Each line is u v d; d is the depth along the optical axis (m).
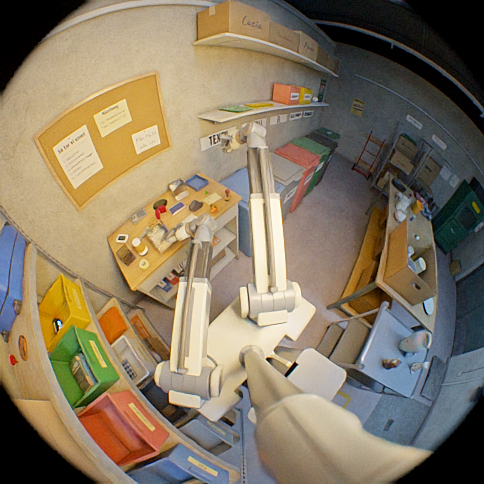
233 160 1.527
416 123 1.514
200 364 0.319
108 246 0.925
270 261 0.404
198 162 1.211
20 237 0.242
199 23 0.332
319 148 1.933
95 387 0.264
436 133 1.218
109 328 0.843
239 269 1.821
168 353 1.157
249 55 0.753
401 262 0.688
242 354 0.464
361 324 1.012
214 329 0.515
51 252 0.511
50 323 0.408
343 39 1.197
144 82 0.485
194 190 1.131
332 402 0.953
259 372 0.176
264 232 0.438
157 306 1.529
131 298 1.401
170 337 1.361
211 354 0.464
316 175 2.280
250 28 0.381
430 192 1.772
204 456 0.245
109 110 0.453
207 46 0.528
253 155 0.471
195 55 0.544
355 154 3.248
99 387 0.294
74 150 0.420
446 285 1.520
